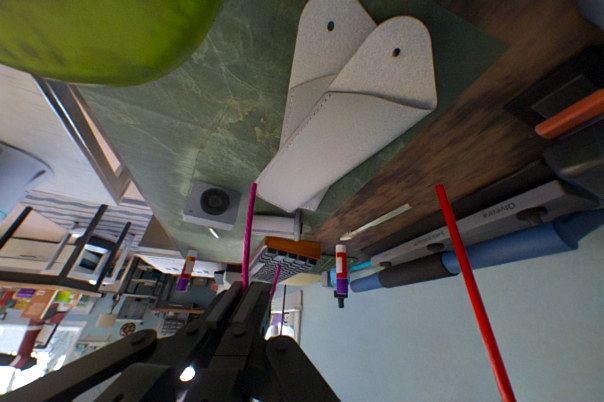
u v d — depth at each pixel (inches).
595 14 3.24
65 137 16.03
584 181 4.20
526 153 6.77
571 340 8.57
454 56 4.42
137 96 5.58
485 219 8.69
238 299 4.53
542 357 9.24
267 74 4.93
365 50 4.02
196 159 7.71
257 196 9.83
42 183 22.10
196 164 7.97
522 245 5.91
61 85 14.00
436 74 4.75
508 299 10.76
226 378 2.39
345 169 6.48
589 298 8.35
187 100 5.62
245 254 4.71
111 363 2.78
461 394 11.89
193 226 13.50
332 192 9.24
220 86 5.23
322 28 4.04
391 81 4.41
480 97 5.22
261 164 7.79
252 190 5.13
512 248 6.12
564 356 8.66
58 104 14.08
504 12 3.81
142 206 77.06
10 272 57.51
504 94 5.12
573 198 6.79
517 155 6.86
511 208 7.89
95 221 69.04
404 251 12.67
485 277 11.93
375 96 4.65
